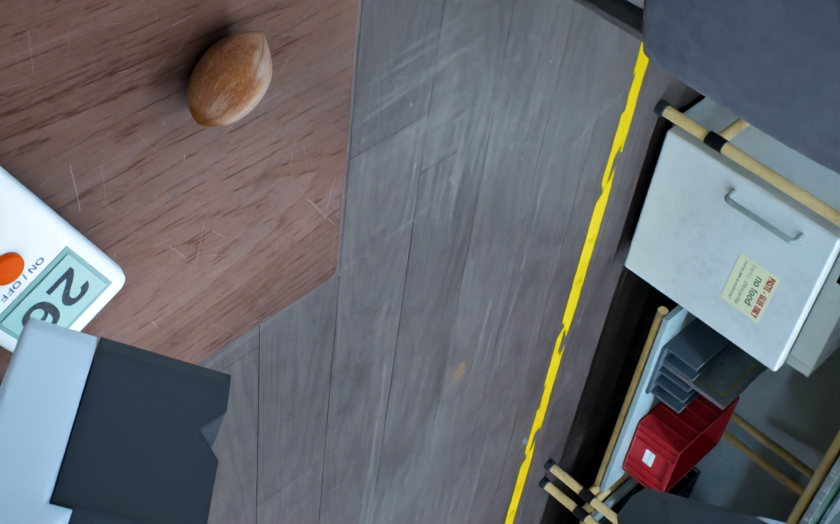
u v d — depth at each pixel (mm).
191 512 78
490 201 2503
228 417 2234
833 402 3833
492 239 2617
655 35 1804
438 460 3158
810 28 1551
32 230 431
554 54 2336
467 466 3352
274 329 2171
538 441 3688
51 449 77
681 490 4067
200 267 550
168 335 563
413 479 3106
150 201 498
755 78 1696
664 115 2838
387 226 2252
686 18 1720
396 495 3084
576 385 3640
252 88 459
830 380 3799
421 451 3034
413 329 2590
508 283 2819
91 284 470
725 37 1683
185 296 555
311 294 2195
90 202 472
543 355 3276
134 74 449
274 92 516
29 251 436
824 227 2698
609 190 2935
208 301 570
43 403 80
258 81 460
